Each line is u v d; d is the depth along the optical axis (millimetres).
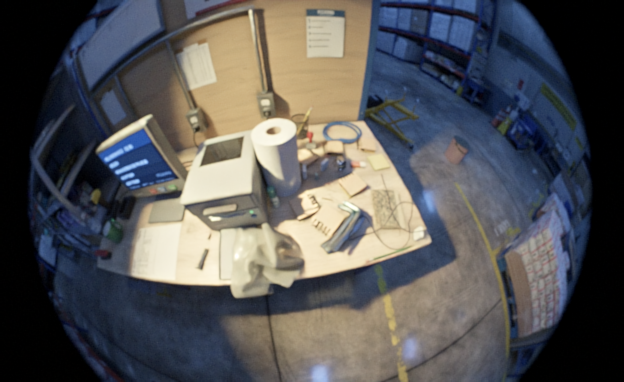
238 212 442
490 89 3106
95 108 318
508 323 542
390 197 566
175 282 398
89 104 284
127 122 519
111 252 409
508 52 2319
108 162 321
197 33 369
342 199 579
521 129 1957
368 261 446
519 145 2196
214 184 394
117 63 262
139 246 453
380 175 639
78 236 525
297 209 535
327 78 655
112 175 699
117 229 441
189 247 474
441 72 4852
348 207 510
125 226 500
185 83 518
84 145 410
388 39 6507
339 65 609
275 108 738
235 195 381
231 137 508
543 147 2114
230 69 539
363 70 634
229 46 460
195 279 413
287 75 618
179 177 474
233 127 770
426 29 3942
